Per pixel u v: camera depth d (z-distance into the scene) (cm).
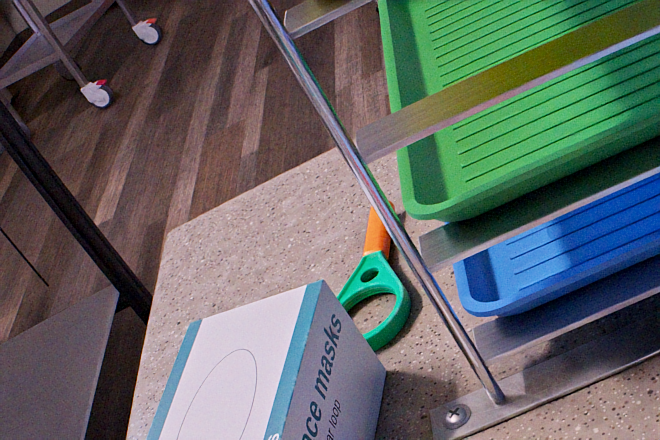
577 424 52.7
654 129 48.9
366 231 74.7
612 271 54.3
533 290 53.3
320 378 53.6
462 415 55.7
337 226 77.0
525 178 48.6
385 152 45.4
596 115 53.3
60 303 305.2
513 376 56.7
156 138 372.2
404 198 51.1
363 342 59.8
